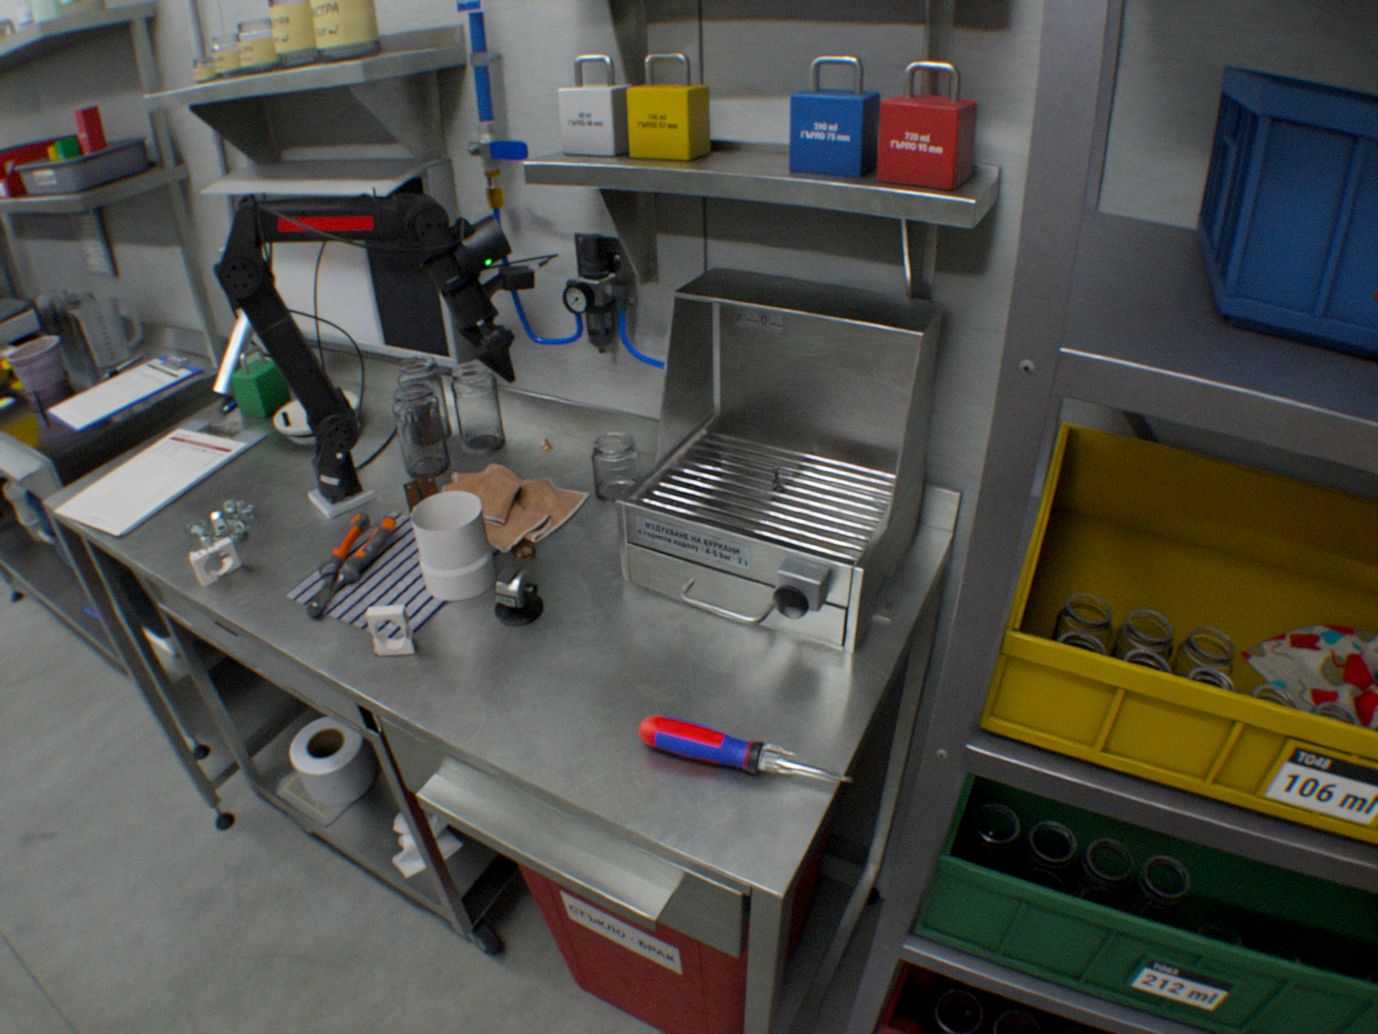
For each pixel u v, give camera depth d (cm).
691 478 109.4
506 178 115.0
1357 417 40.0
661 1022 131.1
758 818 71.7
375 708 85.1
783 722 81.3
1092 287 57.6
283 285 145.0
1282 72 63.7
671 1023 128.8
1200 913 85.1
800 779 75.2
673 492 105.6
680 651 90.4
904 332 83.5
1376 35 57.2
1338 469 78.9
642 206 105.9
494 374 136.6
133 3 134.6
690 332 100.7
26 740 189.0
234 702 204.6
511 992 141.4
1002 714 66.6
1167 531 89.5
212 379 170.0
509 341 110.2
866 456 104.6
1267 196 45.8
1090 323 51.2
